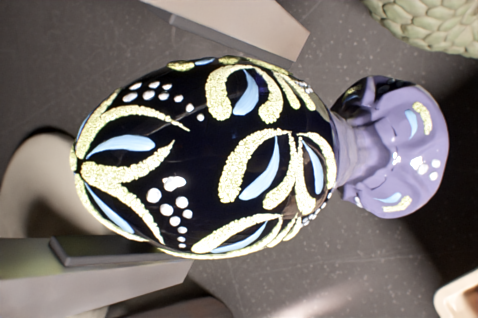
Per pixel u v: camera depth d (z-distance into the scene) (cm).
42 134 52.9
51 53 53.7
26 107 57.8
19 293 8.9
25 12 56.3
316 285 35.6
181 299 44.4
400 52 30.5
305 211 10.8
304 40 10.5
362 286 33.4
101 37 48.2
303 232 35.9
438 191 29.8
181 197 9.3
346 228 33.7
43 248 9.7
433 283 30.4
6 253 9.1
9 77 59.7
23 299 9.0
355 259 33.5
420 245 30.7
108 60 47.8
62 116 53.4
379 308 32.8
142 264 10.8
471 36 22.8
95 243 10.3
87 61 49.9
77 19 50.3
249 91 10.0
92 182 9.4
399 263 31.7
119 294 10.8
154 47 43.7
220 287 41.3
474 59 27.9
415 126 13.7
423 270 30.7
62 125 53.5
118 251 10.4
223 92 9.7
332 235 34.5
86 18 49.4
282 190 10.0
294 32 10.2
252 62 11.0
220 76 10.0
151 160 9.1
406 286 31.5
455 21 21.6
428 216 30.3
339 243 34.2
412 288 31.3
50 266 9.3
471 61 28.0
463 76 28.4
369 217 32.7
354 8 32.1
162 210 9.4
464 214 29.0
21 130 58.9
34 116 56.9
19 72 58.1
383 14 23.2
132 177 9.1
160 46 43.3
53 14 52.9
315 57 34.1
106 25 47.6
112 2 46.7
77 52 50.8
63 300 9.7
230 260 40.4
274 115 10.0
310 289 35.9
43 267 9.2
